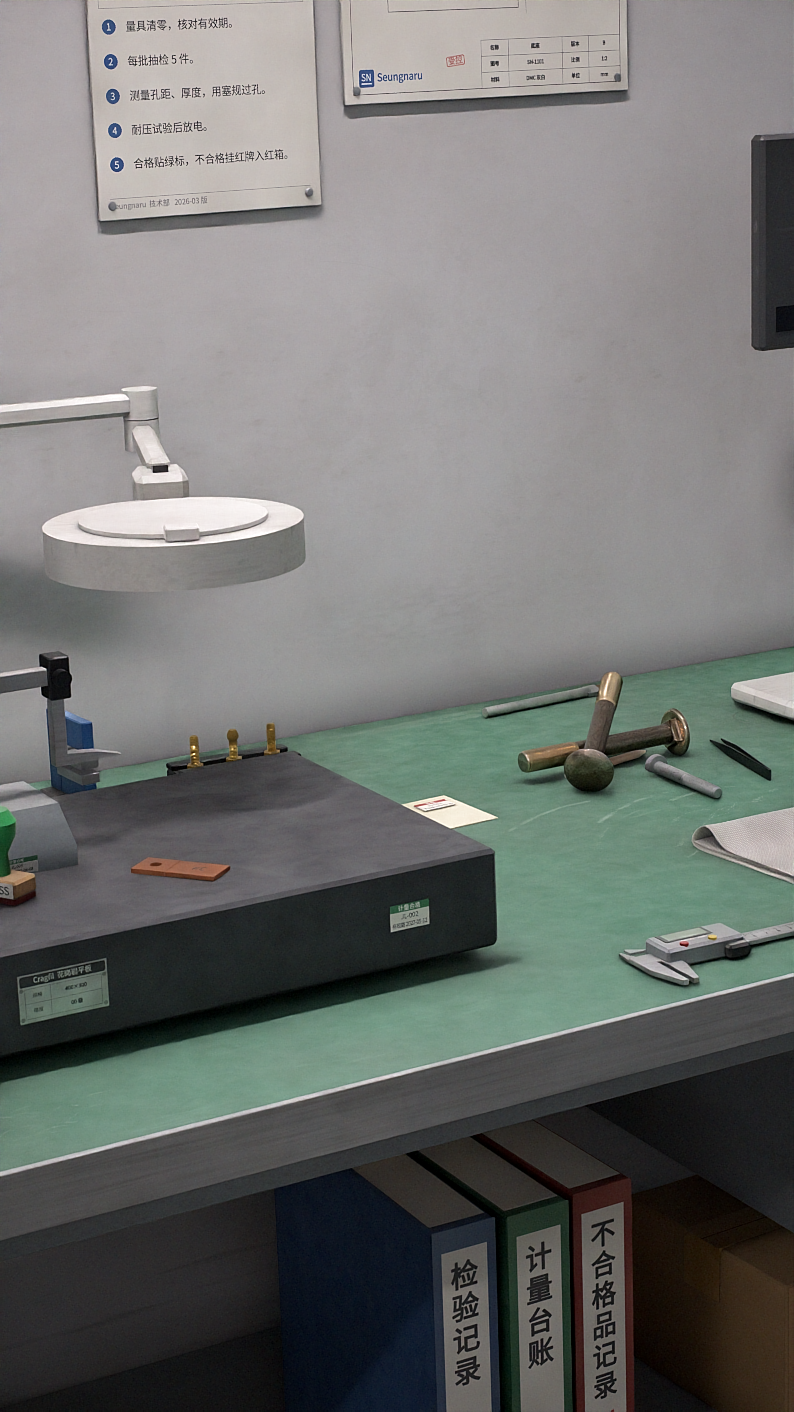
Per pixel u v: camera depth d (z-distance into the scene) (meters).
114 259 2.249
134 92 2.222
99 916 1.707
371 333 2.384
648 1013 1.735
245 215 2.300
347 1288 2.146
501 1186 2.068
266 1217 2.524
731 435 2.603
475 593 2.495
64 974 1.672
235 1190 1.667
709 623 2.638
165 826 1.890
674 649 2.623
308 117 2.305
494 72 2.386
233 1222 2.507
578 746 2.261
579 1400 2.097
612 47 2.441
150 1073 1.664
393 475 2.425
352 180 2.343
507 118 2.407
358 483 2.409
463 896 1.810
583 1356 2.090
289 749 2.379
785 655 2.652
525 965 1.827
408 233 2.382
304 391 2.363
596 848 2.073
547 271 2.461
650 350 2.536
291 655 2.412
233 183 2.283
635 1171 2.736
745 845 2.046
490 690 2.526
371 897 1.773
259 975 1.743
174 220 2.268
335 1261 2.159
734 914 1.914
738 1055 1.848
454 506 2.464
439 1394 2.028
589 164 2.460
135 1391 2.401
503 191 2.421
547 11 2.400
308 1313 2.224
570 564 2.541
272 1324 2.553
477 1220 2.014
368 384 2.393
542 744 2.367
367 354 2.386
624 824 2.130
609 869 2.022
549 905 1.946
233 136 2.274
